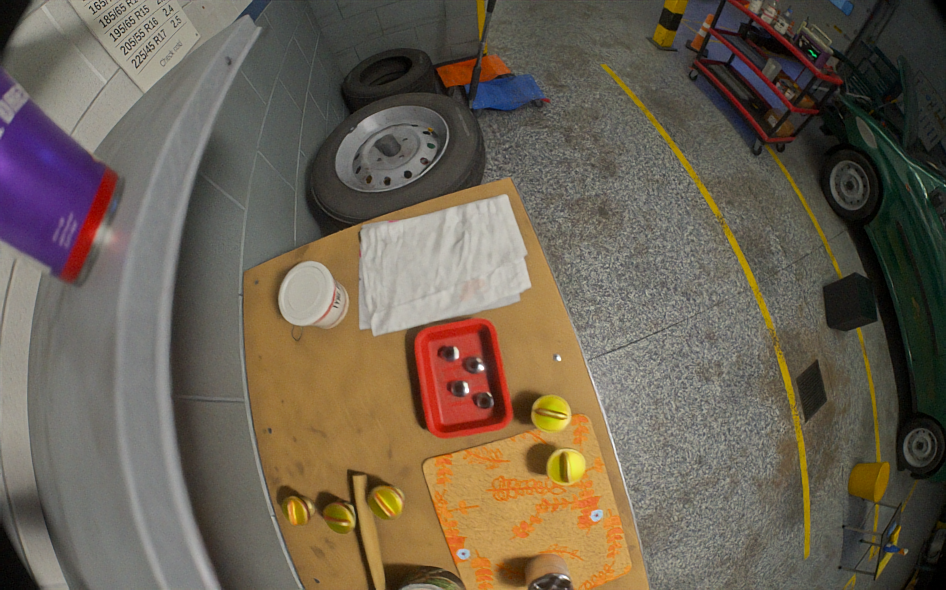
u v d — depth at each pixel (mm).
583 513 350
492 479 377
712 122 1701
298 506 338
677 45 2091
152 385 62
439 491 375
